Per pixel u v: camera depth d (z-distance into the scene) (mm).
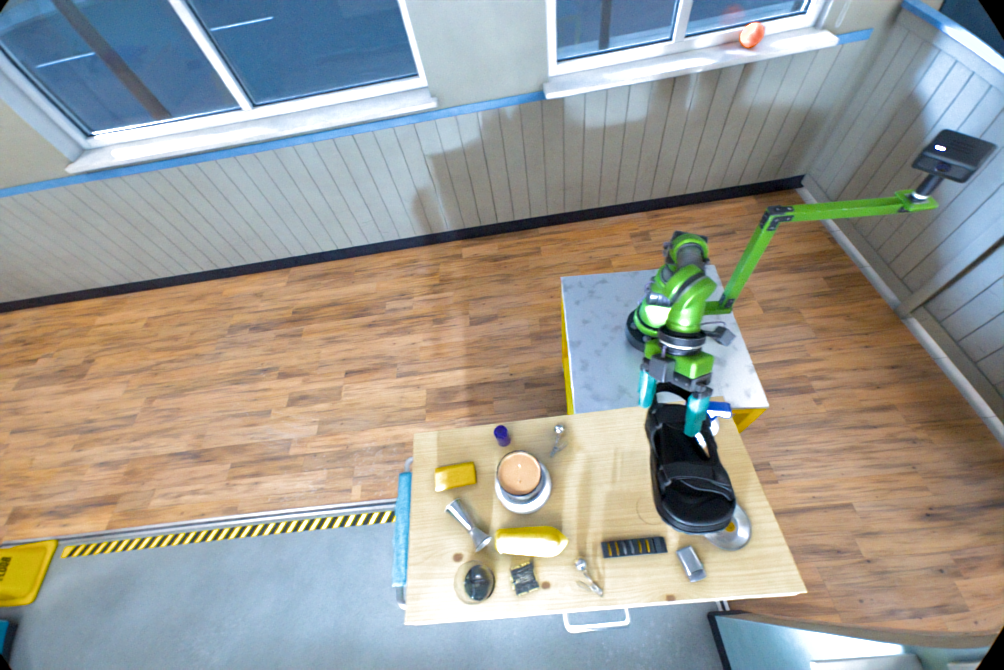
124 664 1684
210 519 1970
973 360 1750
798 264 2309
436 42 1824
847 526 1586
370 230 2700
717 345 1265
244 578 1800
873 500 1622
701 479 570
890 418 1783
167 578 1849
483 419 2059
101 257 2731
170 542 1938
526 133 2209
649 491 942
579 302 1435
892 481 1650
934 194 1813
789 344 2044
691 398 603
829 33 1867
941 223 1800
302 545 1842
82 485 2181
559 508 950
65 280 2885
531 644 1522
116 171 2229
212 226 2582
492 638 1549
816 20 1905
